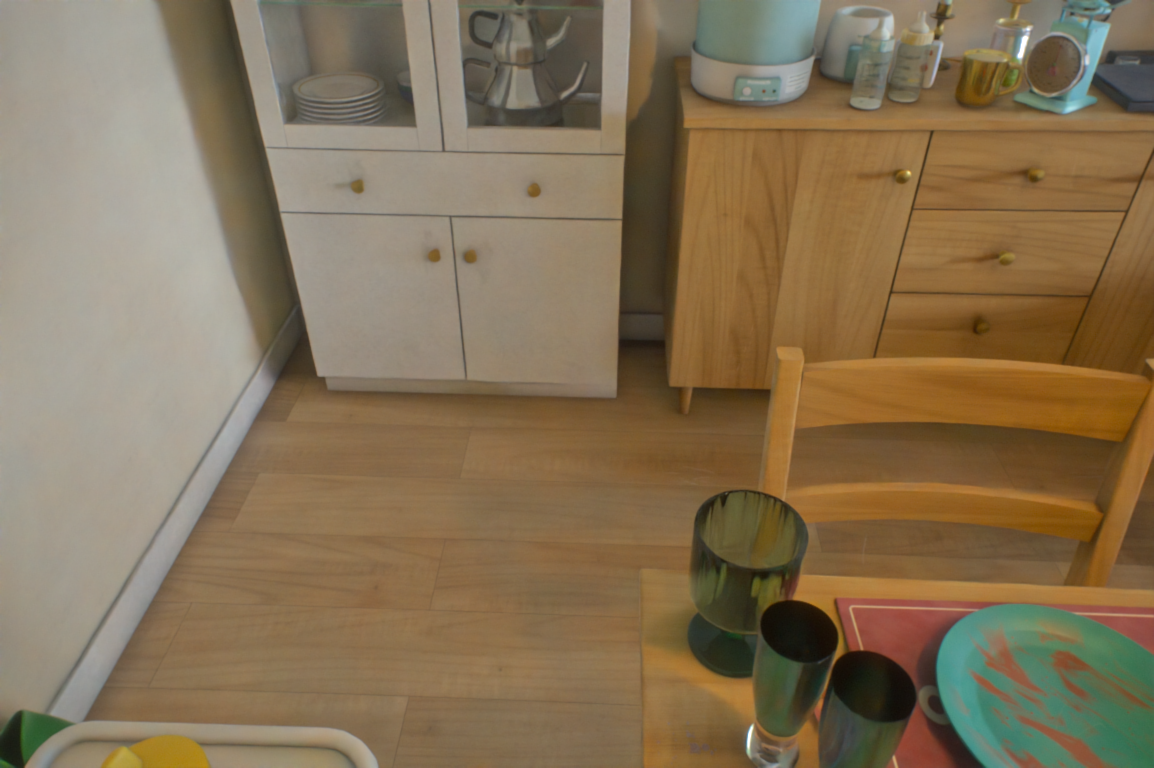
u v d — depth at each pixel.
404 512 1.927
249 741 0.700
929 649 0.740
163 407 1.772
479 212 1.912
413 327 2.104
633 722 1.511
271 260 2.306
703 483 2.002
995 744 0.662
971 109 1.707
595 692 1.559
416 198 1.900
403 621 1.686
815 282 1.899
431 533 1.875
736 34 1.660
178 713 1.531
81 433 1.504
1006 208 1.777
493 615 1.697
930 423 2.182
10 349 1.325
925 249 1.840
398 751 1.469
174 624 1.684
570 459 2.071
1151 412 0.872
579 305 2.044
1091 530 0.948
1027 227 1.800
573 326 2.080
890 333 1.969
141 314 1.681
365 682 1.577
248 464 2.059
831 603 0.785
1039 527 0.965
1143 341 1.951
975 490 0.959
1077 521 0.947
